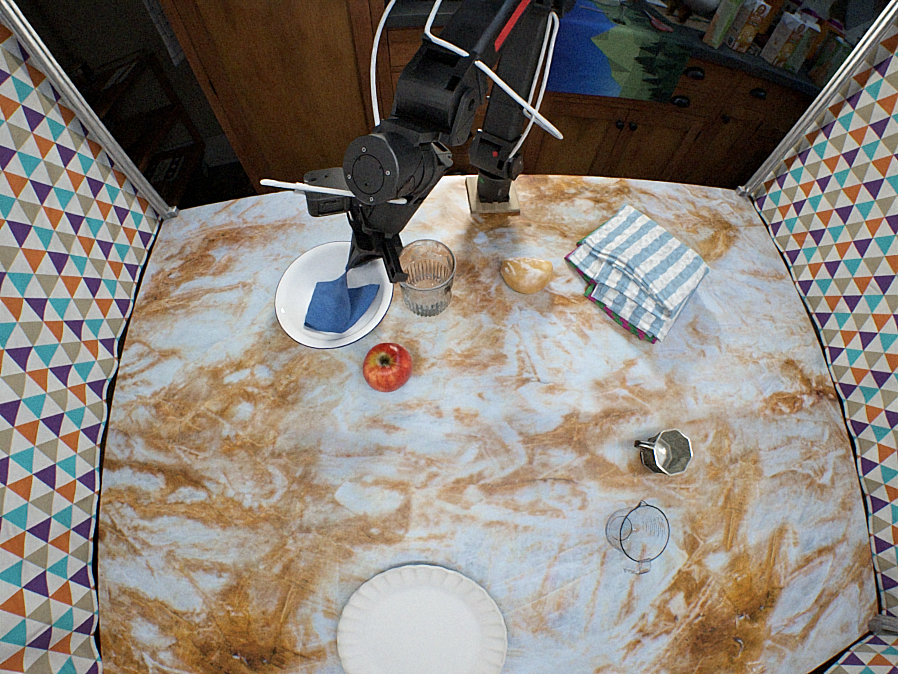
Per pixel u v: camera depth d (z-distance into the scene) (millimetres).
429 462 457
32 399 318
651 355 521
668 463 439
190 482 430
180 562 382
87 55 995
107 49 1013
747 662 319
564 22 804
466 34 271
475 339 528
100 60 1043
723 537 404
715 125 1132
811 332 543
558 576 396
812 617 332
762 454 452
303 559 400
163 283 563
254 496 429
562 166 1398
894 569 310
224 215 626
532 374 507
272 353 513
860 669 248
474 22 269
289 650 347
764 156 1257
